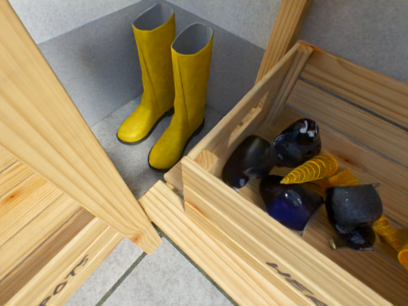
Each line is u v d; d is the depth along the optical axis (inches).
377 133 14.34
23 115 4.44
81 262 16.96
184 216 14.69
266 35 19.65
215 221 11.23
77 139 5.89
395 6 13.24
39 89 4.40
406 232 14.50
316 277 7.72
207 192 9.00
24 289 13.15
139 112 27.53
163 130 29.42
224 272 13.03
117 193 9.25
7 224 21.50
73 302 18.85
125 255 21.03
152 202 15.08
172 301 19.29
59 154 5.71
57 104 4.88
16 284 18.93
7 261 19.81
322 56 13.31
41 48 19.40
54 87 4.61
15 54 3.76
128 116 30.40
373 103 13.28
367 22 14.55
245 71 23.72
